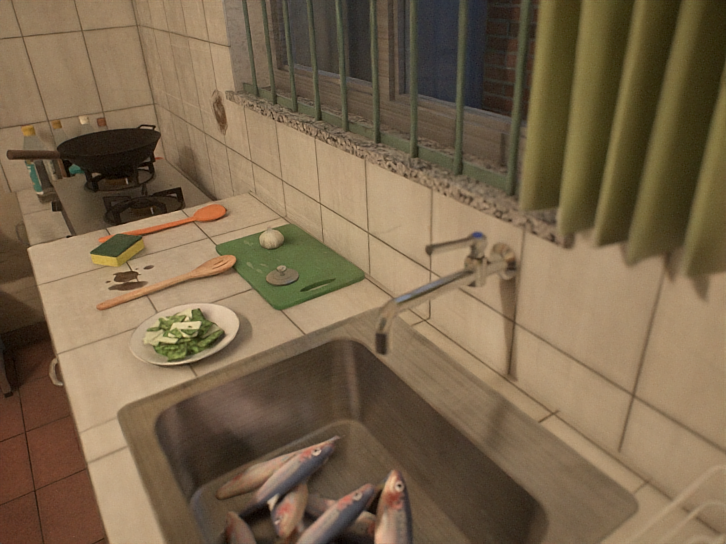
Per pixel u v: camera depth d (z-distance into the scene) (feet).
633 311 2.165
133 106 7.469
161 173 6.465
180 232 4.668
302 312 3.530
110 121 7.386
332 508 2.451
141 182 6.202
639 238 1.683
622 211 1.762
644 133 1.647
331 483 3.092
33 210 6.492
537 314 2.617
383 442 3.296
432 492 2.954
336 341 3.277
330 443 2.609
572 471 2.359
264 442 3.247
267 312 3.545
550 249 2.430
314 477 3.133
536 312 2.619
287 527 2.444
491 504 2.532
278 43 4.894
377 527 2.466
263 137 4.785
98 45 6.972
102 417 2.768
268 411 3.187
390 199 3.390
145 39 7.126
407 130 3.634
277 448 3.312
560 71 1.842
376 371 3.158
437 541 2.759
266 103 4.556
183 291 3.816
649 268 2.051
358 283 3.818
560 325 2.514
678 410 2.125
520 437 2.538
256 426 3.176
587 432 2.557
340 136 3.614
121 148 6.500
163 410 2.796
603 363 2.368
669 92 1.469
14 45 6.503
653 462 2.299
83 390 2.952
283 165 4.602
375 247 3.720
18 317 7.730
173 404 2.836
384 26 3.512
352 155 3.615
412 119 3.058
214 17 4.915
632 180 1.716
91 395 2.915
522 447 2.486
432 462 2.880
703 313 1.925
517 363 2.845
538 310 2.604
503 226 2.634
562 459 2.417
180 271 4.069
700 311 1.932
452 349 3.138
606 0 1.574
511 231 2.599
